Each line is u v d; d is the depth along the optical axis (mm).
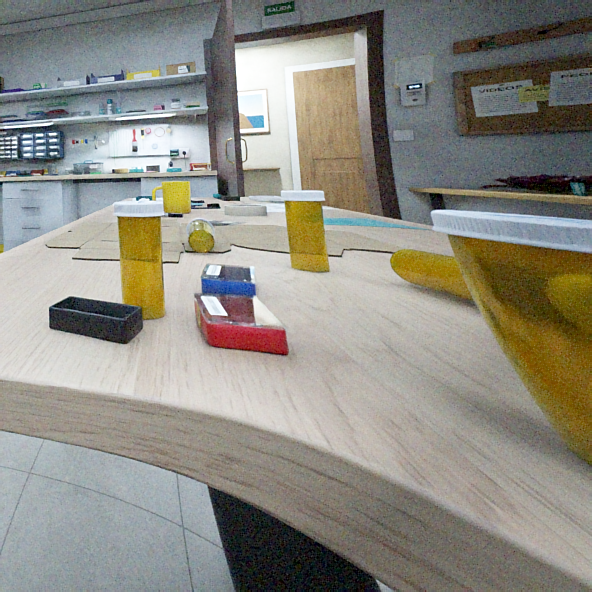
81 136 4000
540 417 234
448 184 3159
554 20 3141
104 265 486
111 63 3951
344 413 196
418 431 197
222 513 861
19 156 4096
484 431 210
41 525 1084
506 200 3105
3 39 4340
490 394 241
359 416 196
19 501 1141
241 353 241
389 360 252
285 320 295
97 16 3999
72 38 4094
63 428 206
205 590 1008
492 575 167
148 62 3840
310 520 177
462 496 173
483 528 167
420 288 406
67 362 232
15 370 224
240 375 216
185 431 189
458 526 168
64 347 252
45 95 4038
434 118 3197
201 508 1145
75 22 4079
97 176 3322
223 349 245
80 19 4054
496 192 2643
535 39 3130
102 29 4002
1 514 1114
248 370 221
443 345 286
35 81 4193
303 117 4553
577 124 3070
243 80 4787
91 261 512
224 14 2686
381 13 3317
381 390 220
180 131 3709
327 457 175
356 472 173
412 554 171
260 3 3571
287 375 219
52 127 4102
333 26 3391
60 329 279
